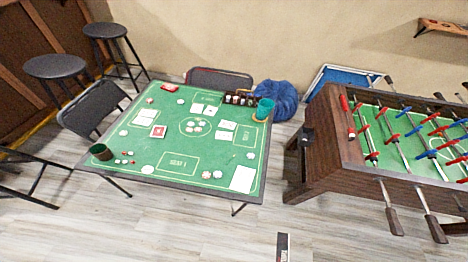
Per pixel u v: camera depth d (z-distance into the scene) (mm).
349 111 1080
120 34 1620
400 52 1808
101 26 1671
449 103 1238
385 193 806
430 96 2162
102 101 1178
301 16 1680
